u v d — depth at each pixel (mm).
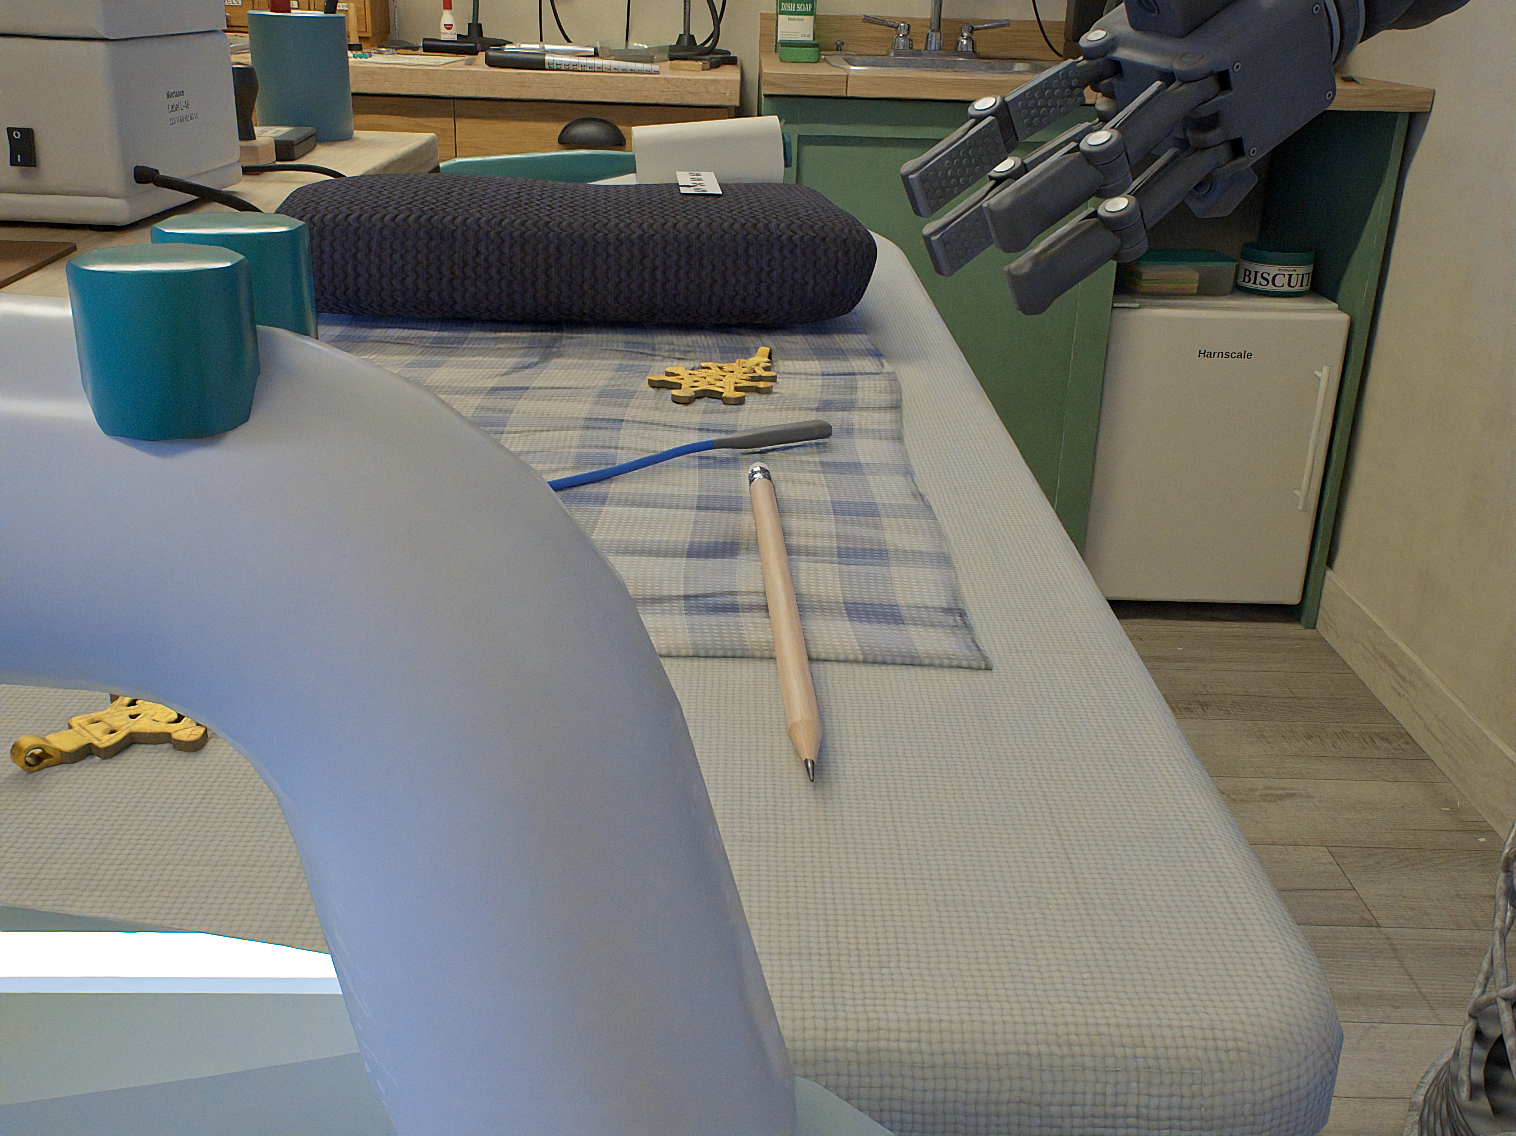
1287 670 2511
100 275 102
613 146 2322
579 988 120
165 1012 139
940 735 318
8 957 146
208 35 948
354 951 122
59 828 274
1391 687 2371
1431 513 2283
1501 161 2110
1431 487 2285
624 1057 123
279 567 108
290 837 273
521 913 116
